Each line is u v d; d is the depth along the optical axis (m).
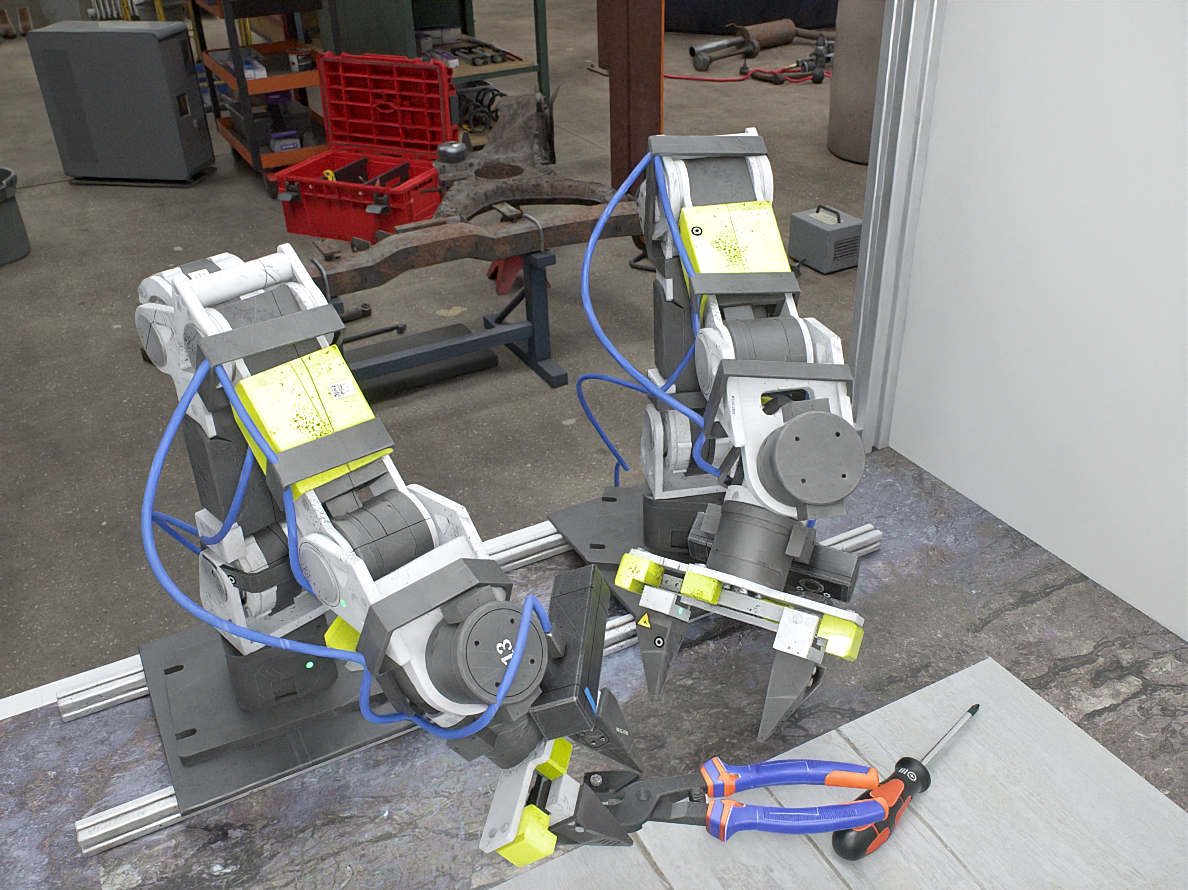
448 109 4.104
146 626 2.250
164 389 3.160
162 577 0.581
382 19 4.578
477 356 3.193
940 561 1.047
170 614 2.281
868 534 1.054
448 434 2.888
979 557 1.051
